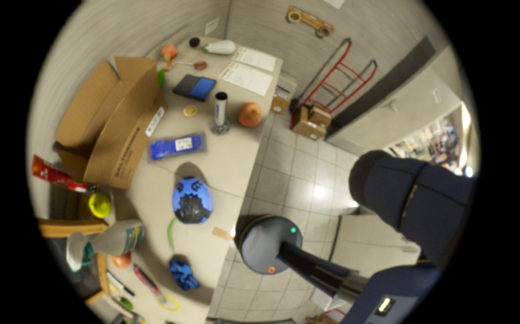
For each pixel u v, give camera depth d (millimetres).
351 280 296
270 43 1109
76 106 154
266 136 1523
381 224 779
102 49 169
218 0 594
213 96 479
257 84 547
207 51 542
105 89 253
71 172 110
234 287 902
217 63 548
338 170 1626
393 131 1078
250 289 921
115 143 211
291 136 1607
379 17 404
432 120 590
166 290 218
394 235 587
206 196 276
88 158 246
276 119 1637
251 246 881
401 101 715
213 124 413
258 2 723
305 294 967
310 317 797
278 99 1461
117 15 127
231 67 552
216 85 501
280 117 1663
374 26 515
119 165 248
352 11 512
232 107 481
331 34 811
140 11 205
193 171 378
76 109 157
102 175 180
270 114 1641
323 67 1165
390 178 87
